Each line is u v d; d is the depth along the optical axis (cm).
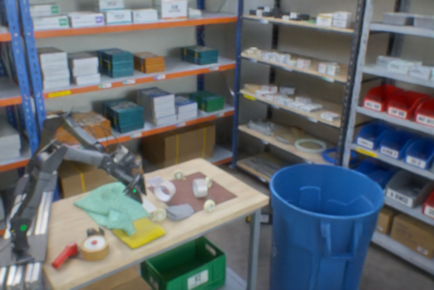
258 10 350.1
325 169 261.3
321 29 295.8
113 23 309.1
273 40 393.5
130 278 218.5
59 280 156.7
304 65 318.8
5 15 281.4
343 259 206.8
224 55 456.3
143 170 365.4
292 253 227.7
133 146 422.7
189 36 421.0
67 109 368.3
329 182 263.4
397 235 294.9
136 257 173.0
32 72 279.8
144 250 174.4
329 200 266.3
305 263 224.6
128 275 220.6
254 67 427.2
